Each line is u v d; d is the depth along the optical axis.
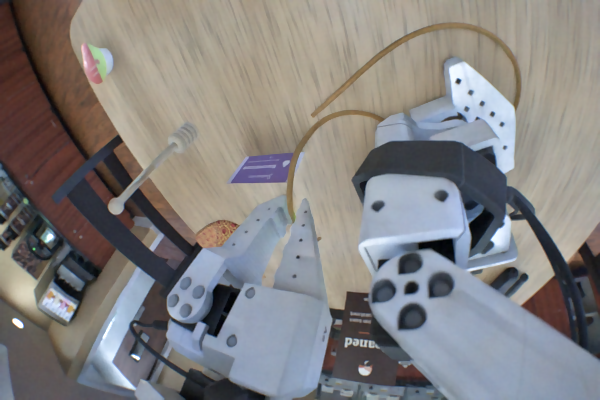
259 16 0.116
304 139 0.121
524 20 0.066
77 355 1.114
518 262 0.203
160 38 0.136
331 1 0.101
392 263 0.054
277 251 0.324
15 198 1.098
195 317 0.076
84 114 1.364
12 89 0.822
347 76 0.133
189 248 0.598
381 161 0.083
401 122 0.109
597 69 0.053
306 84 0.144
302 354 0.064
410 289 0.051
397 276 0.051
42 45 0.861
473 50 0.094
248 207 0.265
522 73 0.088
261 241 0.120
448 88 0.110
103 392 1.178
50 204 1.380
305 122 0.166
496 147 0.076
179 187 0.280
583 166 0.100
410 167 0.072
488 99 0.099
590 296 0.815
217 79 0.156
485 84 0.094
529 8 0.060
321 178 0.201
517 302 0.272
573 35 0.052
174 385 1.815
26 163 1.110
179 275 0.559
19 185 1.052
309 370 0.063
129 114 0.207
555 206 0.136
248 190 0.242
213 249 0.104
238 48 0.135
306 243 0.105
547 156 0.113
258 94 0.158
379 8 0.097
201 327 0.075
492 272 0.230
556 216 0.142
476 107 0.105
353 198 0.208
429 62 0.110
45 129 1.276
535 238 0.169
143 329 2.356
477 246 0.073
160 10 0.118
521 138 0.116
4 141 0.848
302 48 0.126
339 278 0.335
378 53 0.115
